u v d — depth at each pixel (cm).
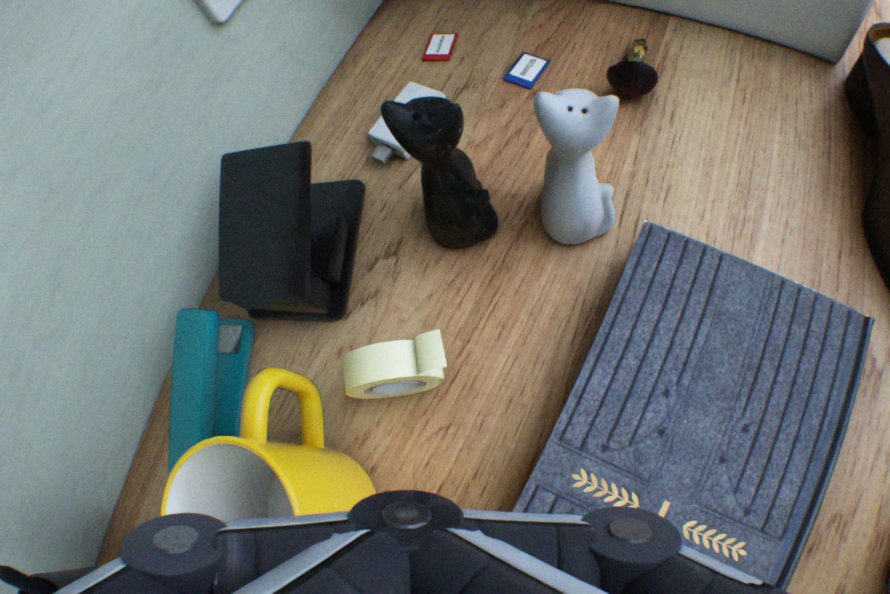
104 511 30.5
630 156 29.9
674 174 28.8
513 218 30.4
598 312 27.4
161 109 26.0
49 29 17.7
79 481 27.9
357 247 32.5
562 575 5.4
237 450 22.5
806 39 27.7
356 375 24.0
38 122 19.2
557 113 19.7
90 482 28.8
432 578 5.5
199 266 33.7
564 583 5.2
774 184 26.9
